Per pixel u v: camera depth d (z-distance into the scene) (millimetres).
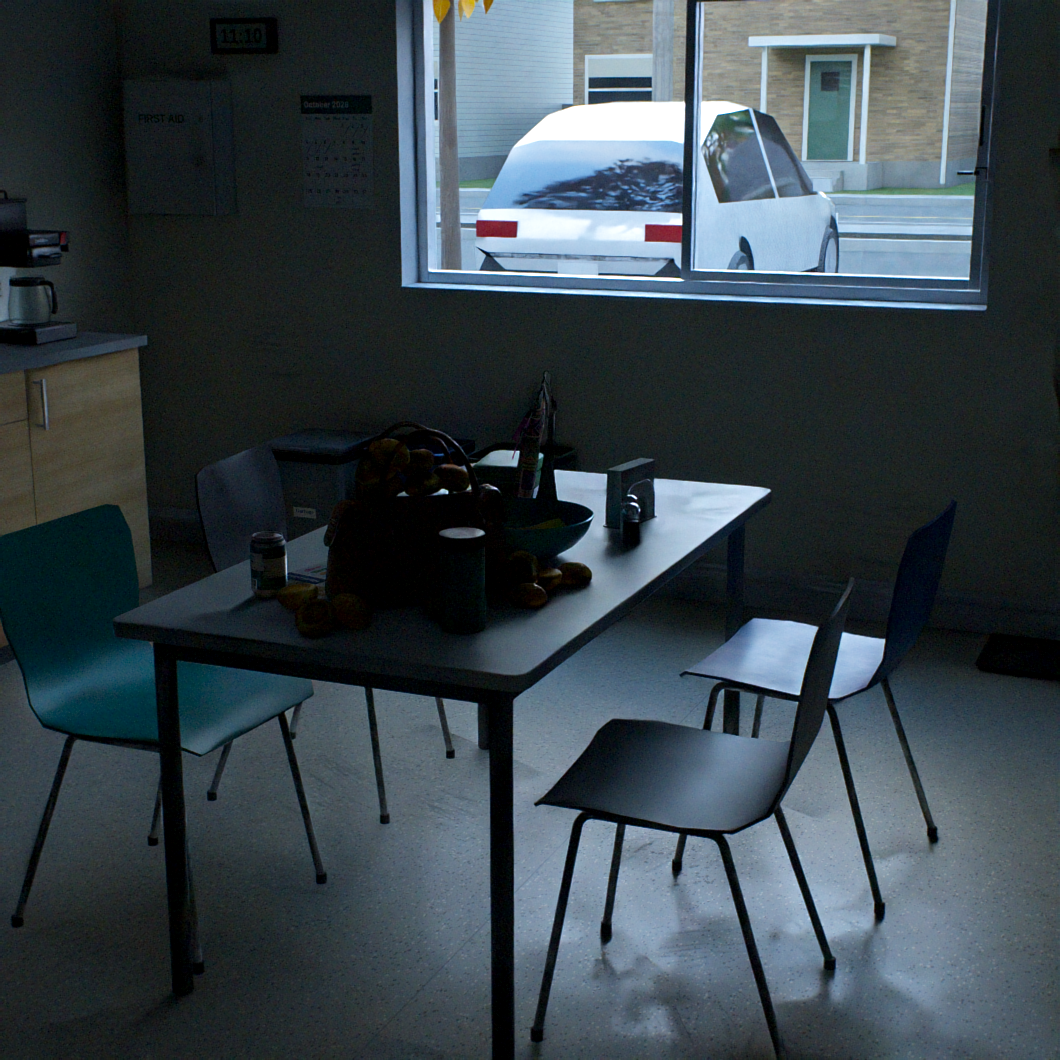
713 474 5629
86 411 5239
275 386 6222
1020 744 4431
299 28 5858
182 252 6248
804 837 3863
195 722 3305
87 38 6008
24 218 5337
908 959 3311
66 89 5929
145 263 6323
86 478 5269
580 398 5756
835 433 5436
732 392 5540
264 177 6043
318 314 6082
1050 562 5261
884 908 3493
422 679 2752
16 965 3297
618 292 5683
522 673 2694
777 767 3076
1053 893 3591
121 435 5412
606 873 3681
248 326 6209
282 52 5904
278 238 6077
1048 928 3439
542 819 3961
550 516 3509
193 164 5934
